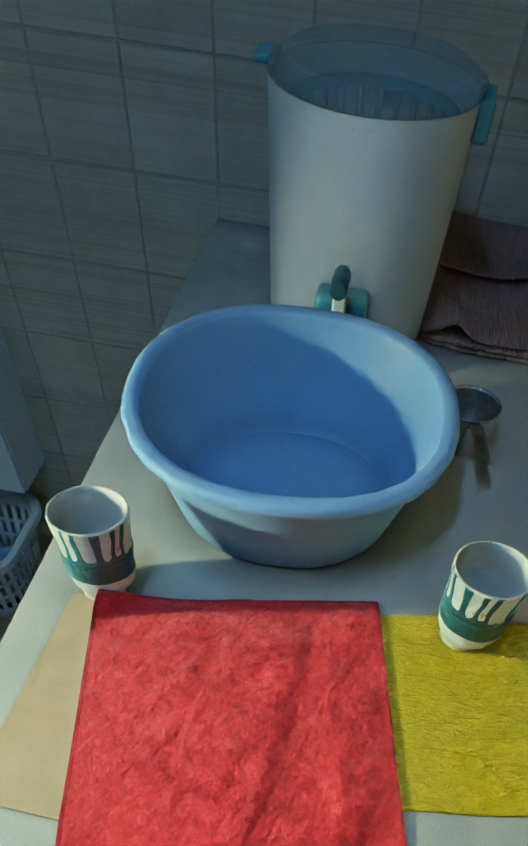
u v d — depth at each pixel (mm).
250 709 598
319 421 794
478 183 978
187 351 698
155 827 536
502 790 579
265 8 853
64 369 1375
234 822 542
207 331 702
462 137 682
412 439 712
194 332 692
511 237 997
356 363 737
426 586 696
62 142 1021
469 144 708
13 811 540
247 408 780
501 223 1002
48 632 633
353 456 789
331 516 564
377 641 650
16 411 1432
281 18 858
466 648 633
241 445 785
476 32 840
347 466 779
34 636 630
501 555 601
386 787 570
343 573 697
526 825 565
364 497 568
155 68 924
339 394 767
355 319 710
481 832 559
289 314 713
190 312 930
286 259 793
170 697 599
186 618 646
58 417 1487
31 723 579
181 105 956
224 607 659
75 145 1021
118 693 597
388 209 707
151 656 620
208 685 608
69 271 1194
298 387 770
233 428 788
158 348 659
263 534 622
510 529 749
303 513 558
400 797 566
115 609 640
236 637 637
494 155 946
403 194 697
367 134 647
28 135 1020
